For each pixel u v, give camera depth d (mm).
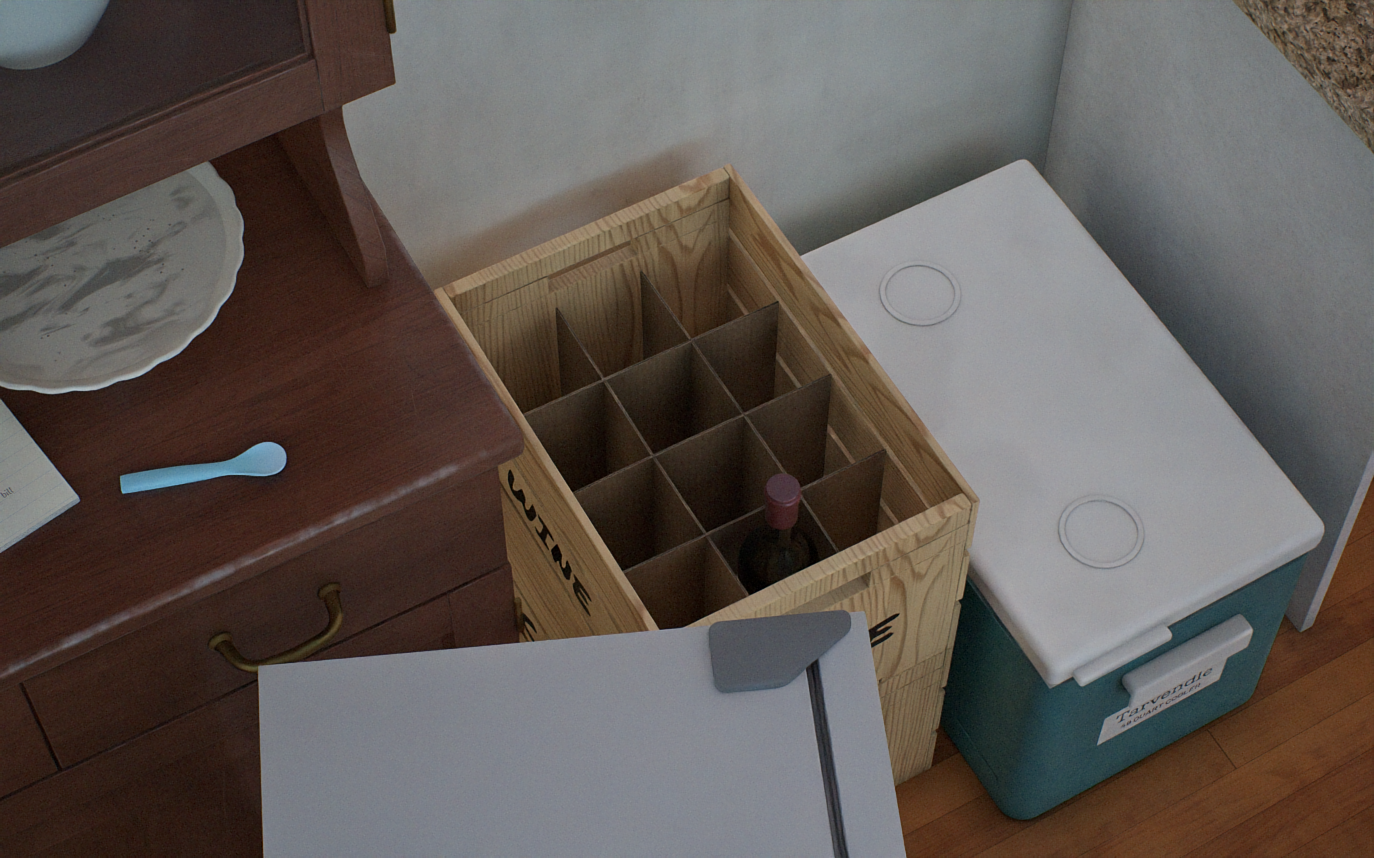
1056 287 2677
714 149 2602
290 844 1770
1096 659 2442
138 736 2035
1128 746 2690
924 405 2591
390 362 2001
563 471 2560
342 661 1854
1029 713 2522
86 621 1868
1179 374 2612
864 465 2425
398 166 2369
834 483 2422
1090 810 2723
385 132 2323
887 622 2405
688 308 2667
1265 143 2485
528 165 2468
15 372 1883
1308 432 2645
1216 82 2521
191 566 1895
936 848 2699
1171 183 2693
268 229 2078
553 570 2487
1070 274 2686
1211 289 2710
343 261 2059
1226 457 2553
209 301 1918
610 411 2493
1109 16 2662
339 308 2032
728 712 1830
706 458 2473
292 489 1934
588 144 2490
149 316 1913
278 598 1984
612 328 2623
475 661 1854
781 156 2672
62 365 1887
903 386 2604
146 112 1664
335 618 1992
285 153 2125
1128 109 2711
